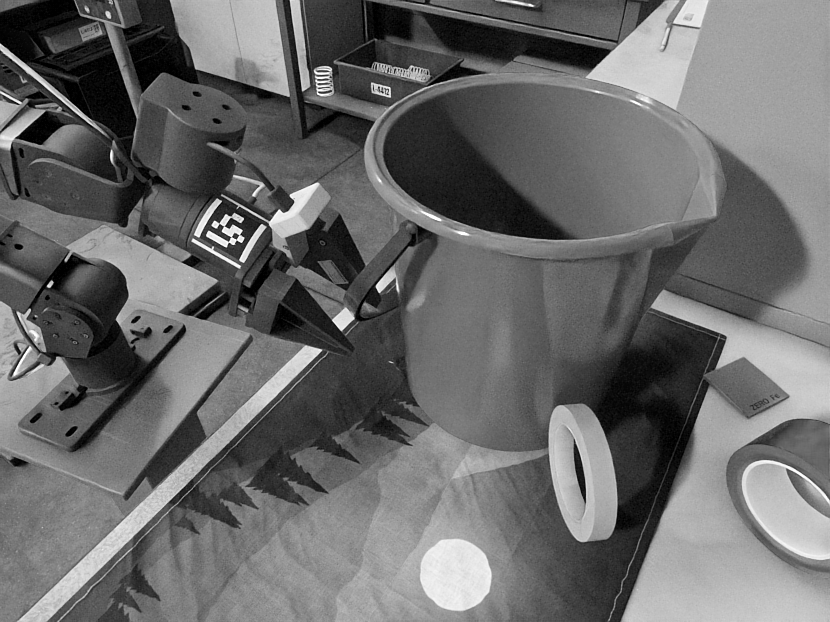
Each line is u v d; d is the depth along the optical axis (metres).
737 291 0.698
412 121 0.539
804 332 0.683
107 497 1.546
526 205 0.650
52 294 0.560
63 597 0.491
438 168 0.596
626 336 0.505
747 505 0.519
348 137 2.903
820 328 0.670
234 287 0.480
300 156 2.778
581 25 1.887
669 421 0.608
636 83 1.188
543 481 0.560
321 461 0.578
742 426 0.604
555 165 0.612
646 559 0.509
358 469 0.572
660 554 0.511
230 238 0.489
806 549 0.486
